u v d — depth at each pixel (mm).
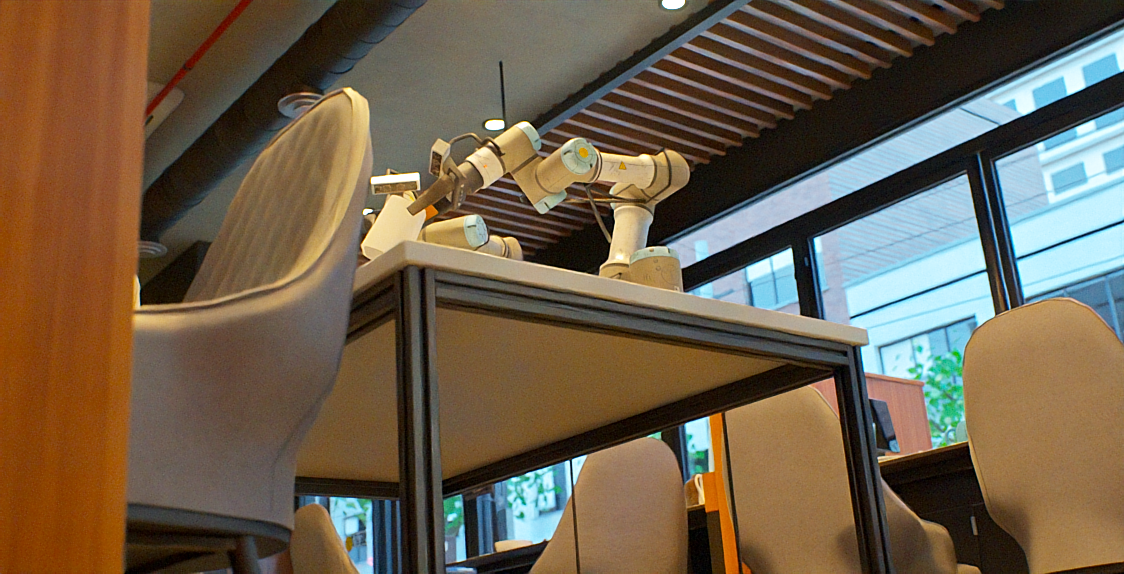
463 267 1407
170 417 984
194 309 1028
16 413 732
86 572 729
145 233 6093
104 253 797
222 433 1023
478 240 2382
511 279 1448
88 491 744
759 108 5659
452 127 5863
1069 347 2272
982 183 5052
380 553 8416
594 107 5600
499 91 5552
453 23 4974
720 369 1918
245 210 1418
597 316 1526
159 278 7422
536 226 6884
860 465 1766
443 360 1762
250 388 1029
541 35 5110
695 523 3617
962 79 5186
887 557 1730
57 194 789
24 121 790
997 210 4956
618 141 5977
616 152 6115
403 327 1368
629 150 6007
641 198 2280
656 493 3267
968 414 2458
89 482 746
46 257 772
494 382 1900
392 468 2509
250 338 1025
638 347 1766
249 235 1378
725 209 6233
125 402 776
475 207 6644
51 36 820
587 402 2069
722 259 6179
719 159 6317
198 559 1086
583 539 3122
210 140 5333
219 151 5326
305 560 3977
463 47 5160
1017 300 4820
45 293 765
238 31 4917
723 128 5966
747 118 5750
